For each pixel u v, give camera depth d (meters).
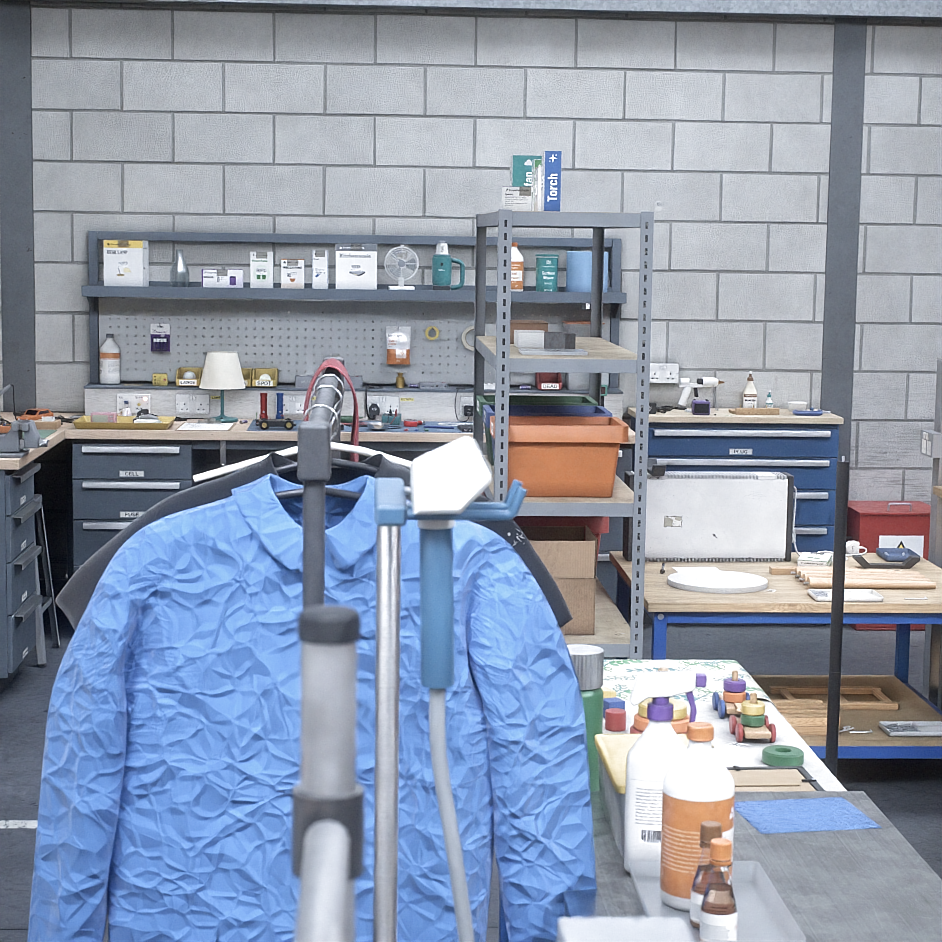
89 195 8.513
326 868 0.884
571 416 5.934
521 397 6.678
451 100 8.545
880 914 2.346
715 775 2.318
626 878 2.464
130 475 7.958
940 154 8.689
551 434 5.642
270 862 2.373
